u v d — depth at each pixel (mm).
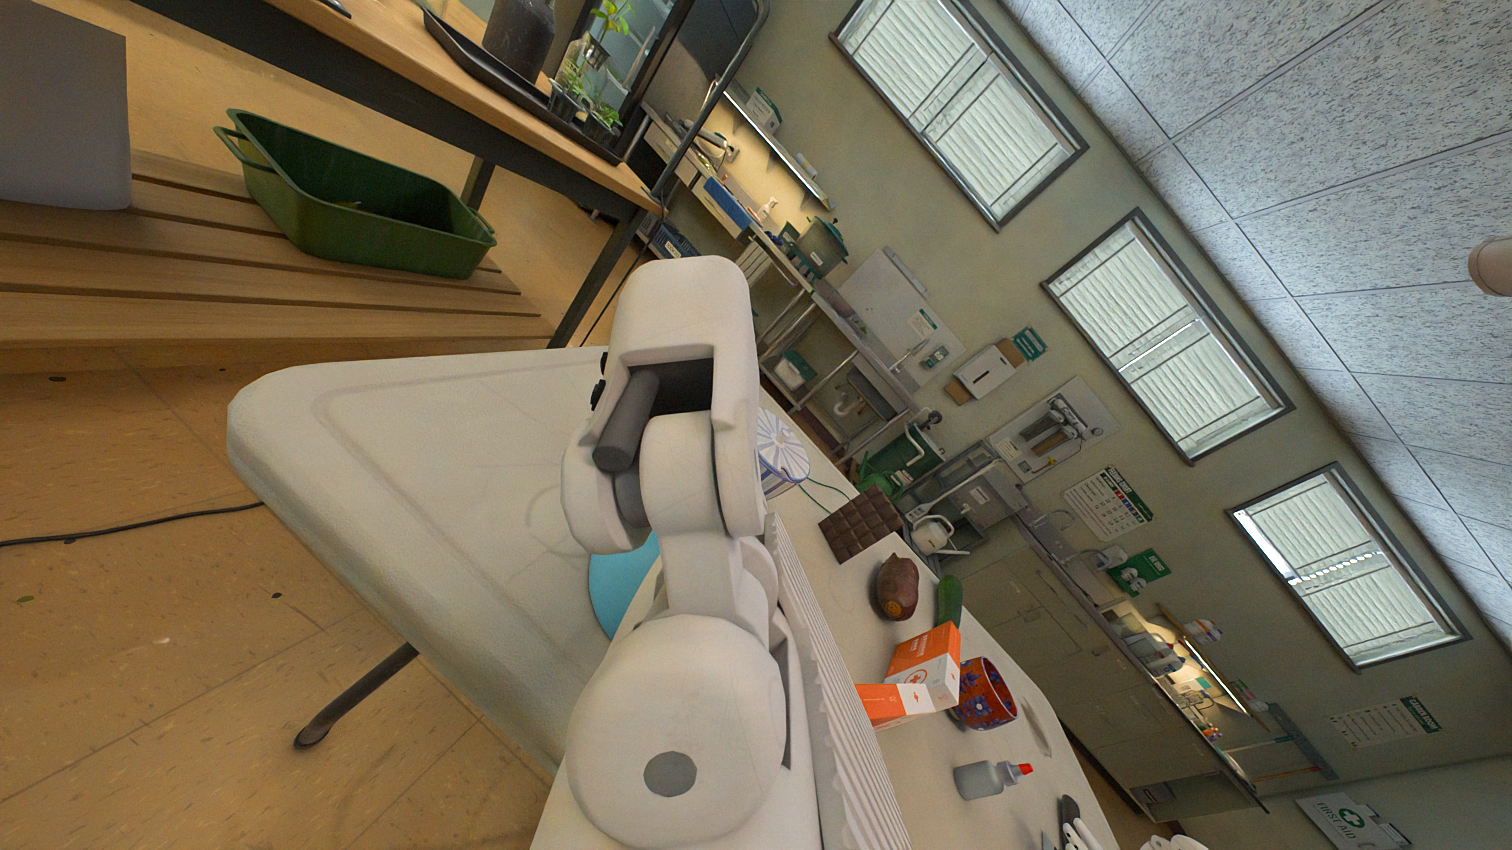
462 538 188
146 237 506
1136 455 2510
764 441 349
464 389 244
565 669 184
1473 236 1191
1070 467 2653
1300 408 2183
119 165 478
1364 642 2507
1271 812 2943
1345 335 1755
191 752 404
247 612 493
